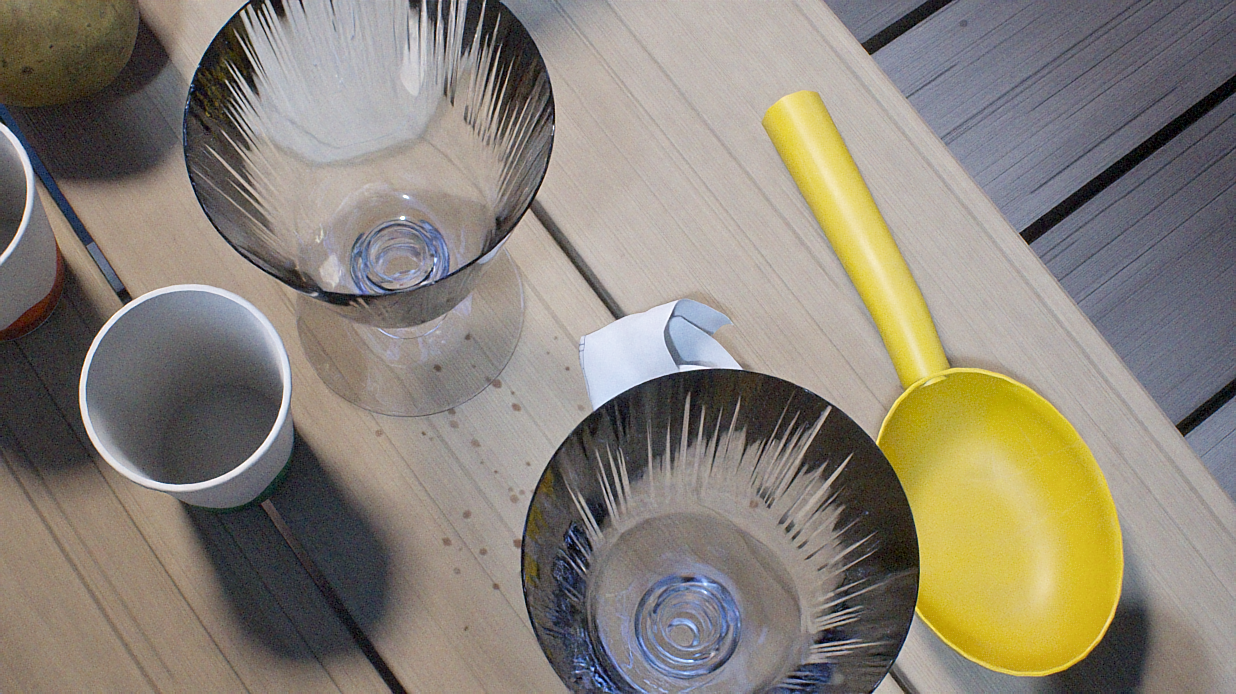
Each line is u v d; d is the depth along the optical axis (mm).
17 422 573
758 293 595
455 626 561
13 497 566
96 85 570
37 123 602
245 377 567
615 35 619
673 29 621
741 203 604
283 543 566
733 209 603
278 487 565
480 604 563
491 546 568
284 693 553
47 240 547
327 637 558
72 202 595
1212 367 1420
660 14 622
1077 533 563
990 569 568
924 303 562
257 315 508
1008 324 596
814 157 583
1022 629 558
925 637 565
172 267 589
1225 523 580
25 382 576
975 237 604
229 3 617
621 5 622
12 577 558
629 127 610
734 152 609
